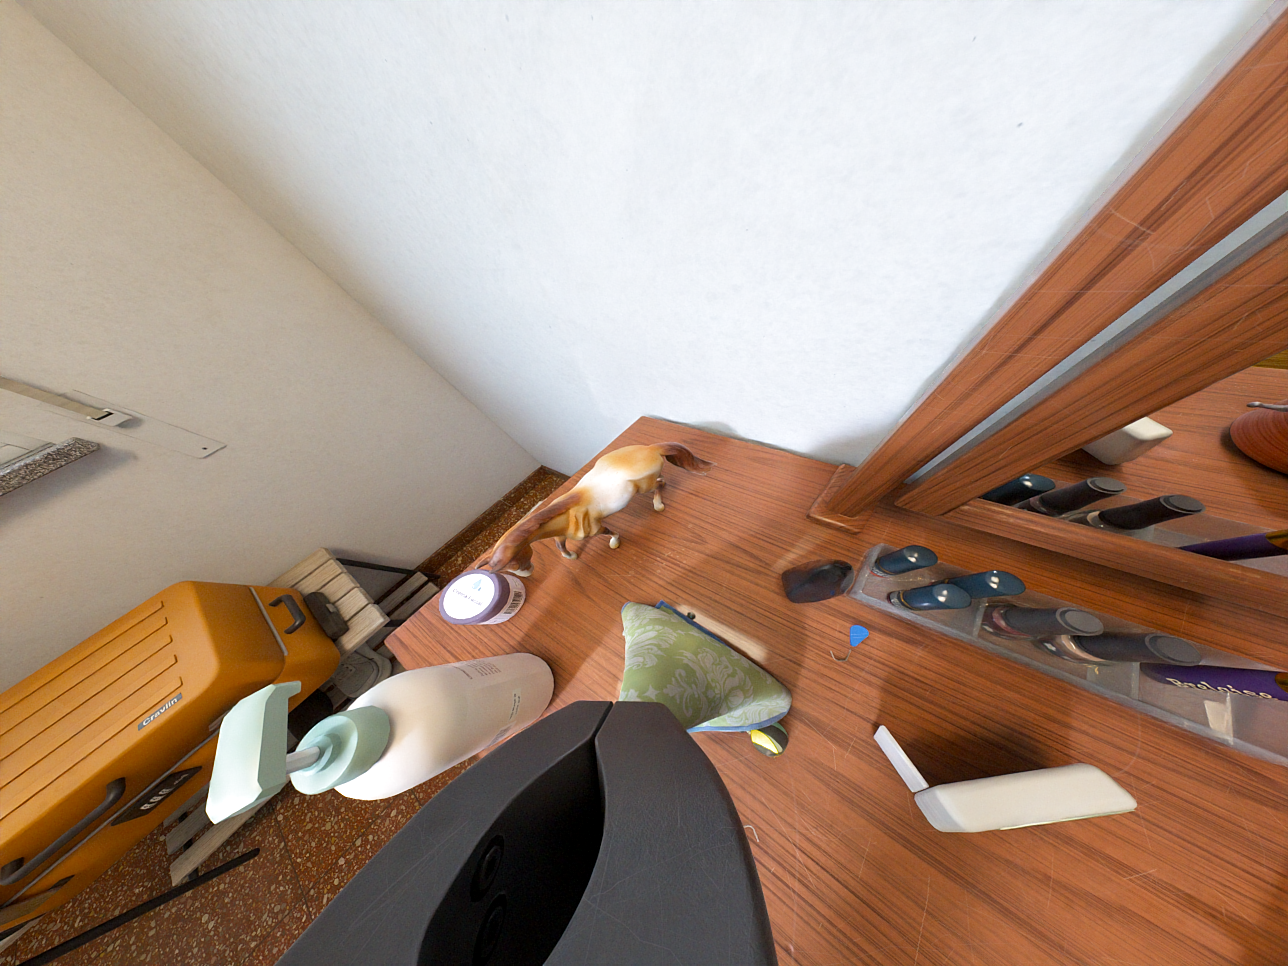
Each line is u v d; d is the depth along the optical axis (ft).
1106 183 0.421
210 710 1.591
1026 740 0.653
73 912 2.671
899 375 0.794
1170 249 0.278
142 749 1.458
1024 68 0.380
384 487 3.107
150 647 1.752
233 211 1.721
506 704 0.677
